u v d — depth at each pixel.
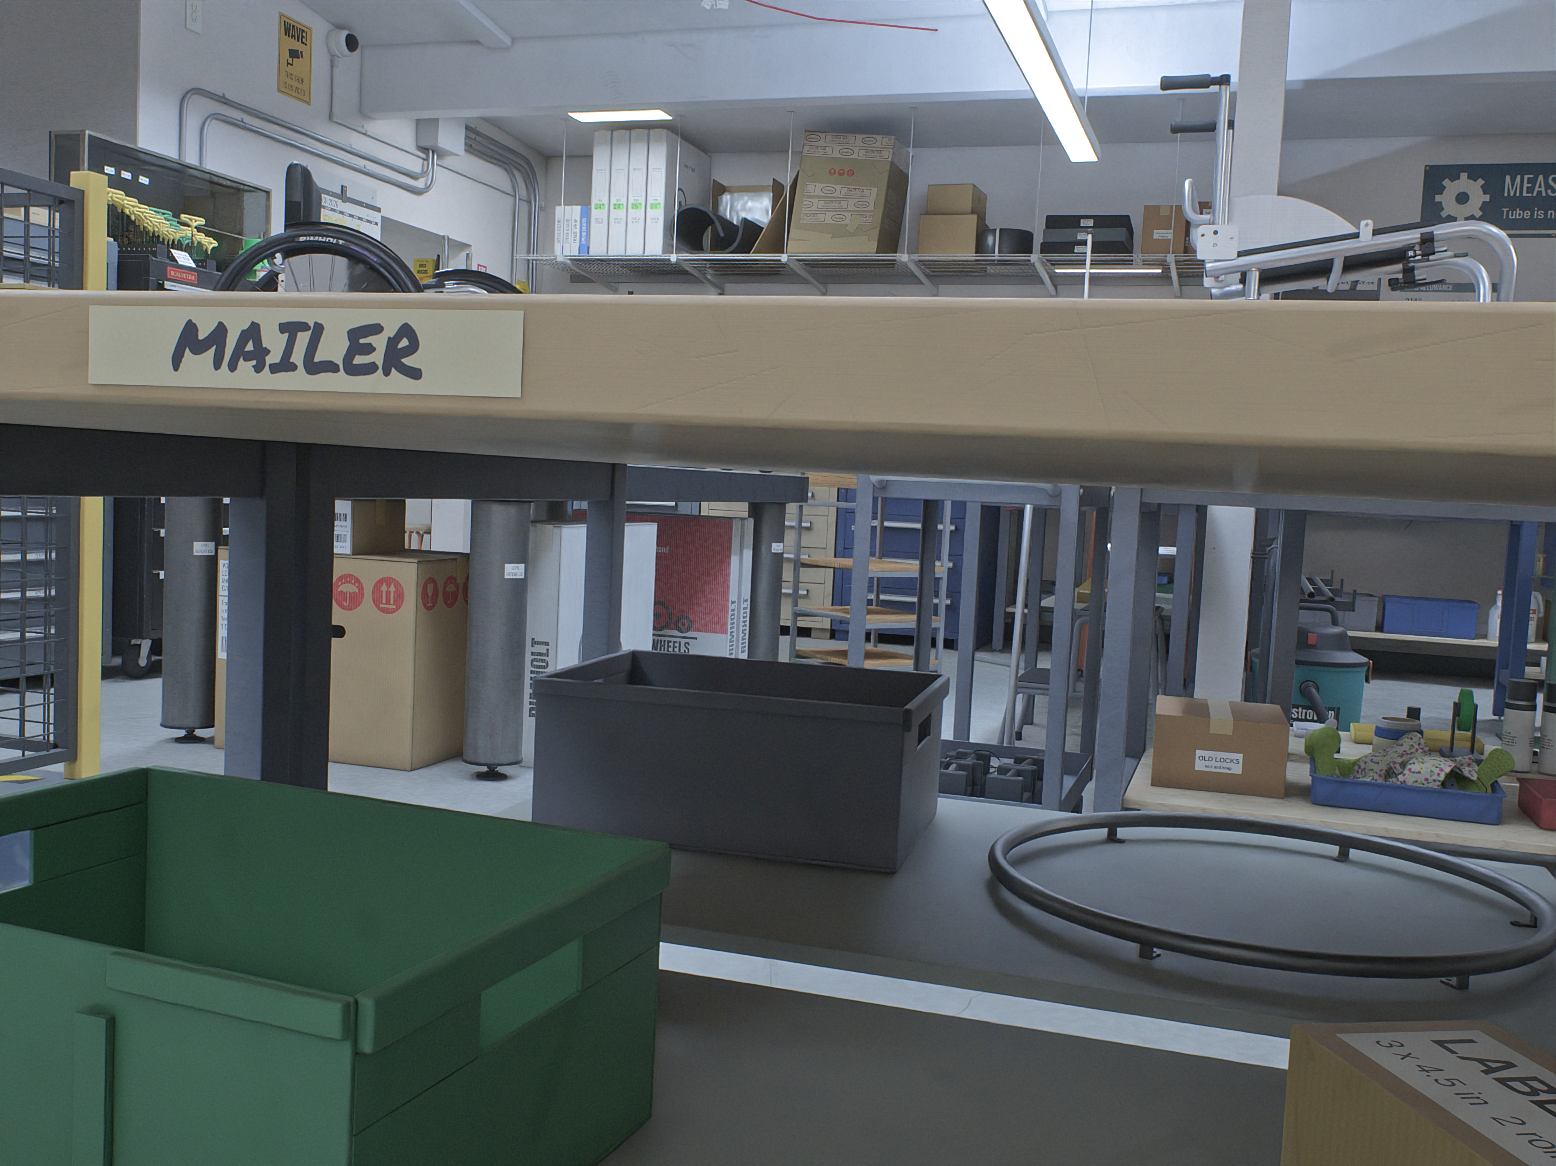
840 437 0.434
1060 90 4.838
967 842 1.640
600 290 8.742
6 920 0.920
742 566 5.646
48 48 5.750
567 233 8.065
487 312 0.412
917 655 3.656
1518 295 7.223
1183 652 3.778
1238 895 1.474
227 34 6.085
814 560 6.474
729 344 0.391
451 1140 0.685
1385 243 2.867
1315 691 4.308
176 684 4.066
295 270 4.008
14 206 2.413
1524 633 5.528
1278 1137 0.913
